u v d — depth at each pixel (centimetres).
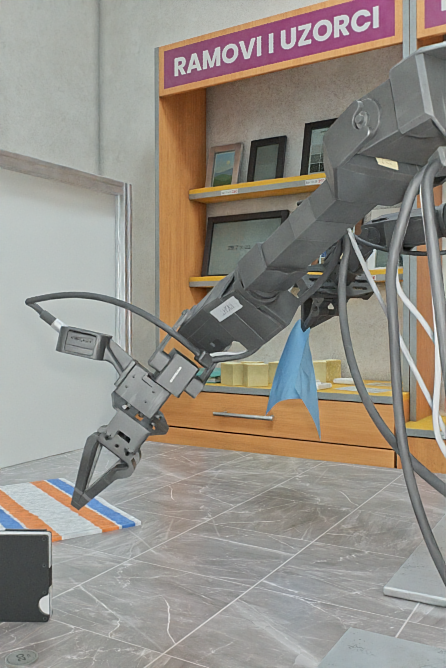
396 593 70.2
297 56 200.1
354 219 50.3
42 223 140.9
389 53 214.5
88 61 277.9
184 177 241.5
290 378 113.3
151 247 269.6
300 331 109.6
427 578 73.0
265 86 239.1
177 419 211.5
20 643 60.5
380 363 218.0
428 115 36.6
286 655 58.3
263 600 69.8
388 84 39.4
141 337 273.2
